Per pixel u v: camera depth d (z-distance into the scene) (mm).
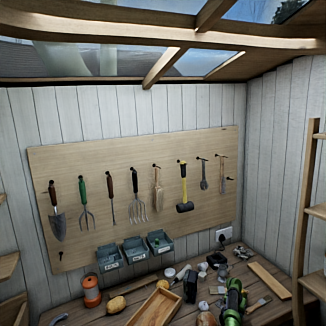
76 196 1113
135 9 562
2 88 913
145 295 1230
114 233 1238
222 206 1523
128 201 1233
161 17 595
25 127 974
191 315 1095
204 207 1461
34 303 1151
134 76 1100
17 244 1062
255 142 1416
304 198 874
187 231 1444
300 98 1097
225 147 1429
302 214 892
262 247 1485
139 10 567
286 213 1272
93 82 1062
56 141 1037
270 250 1422
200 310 1119
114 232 1237
